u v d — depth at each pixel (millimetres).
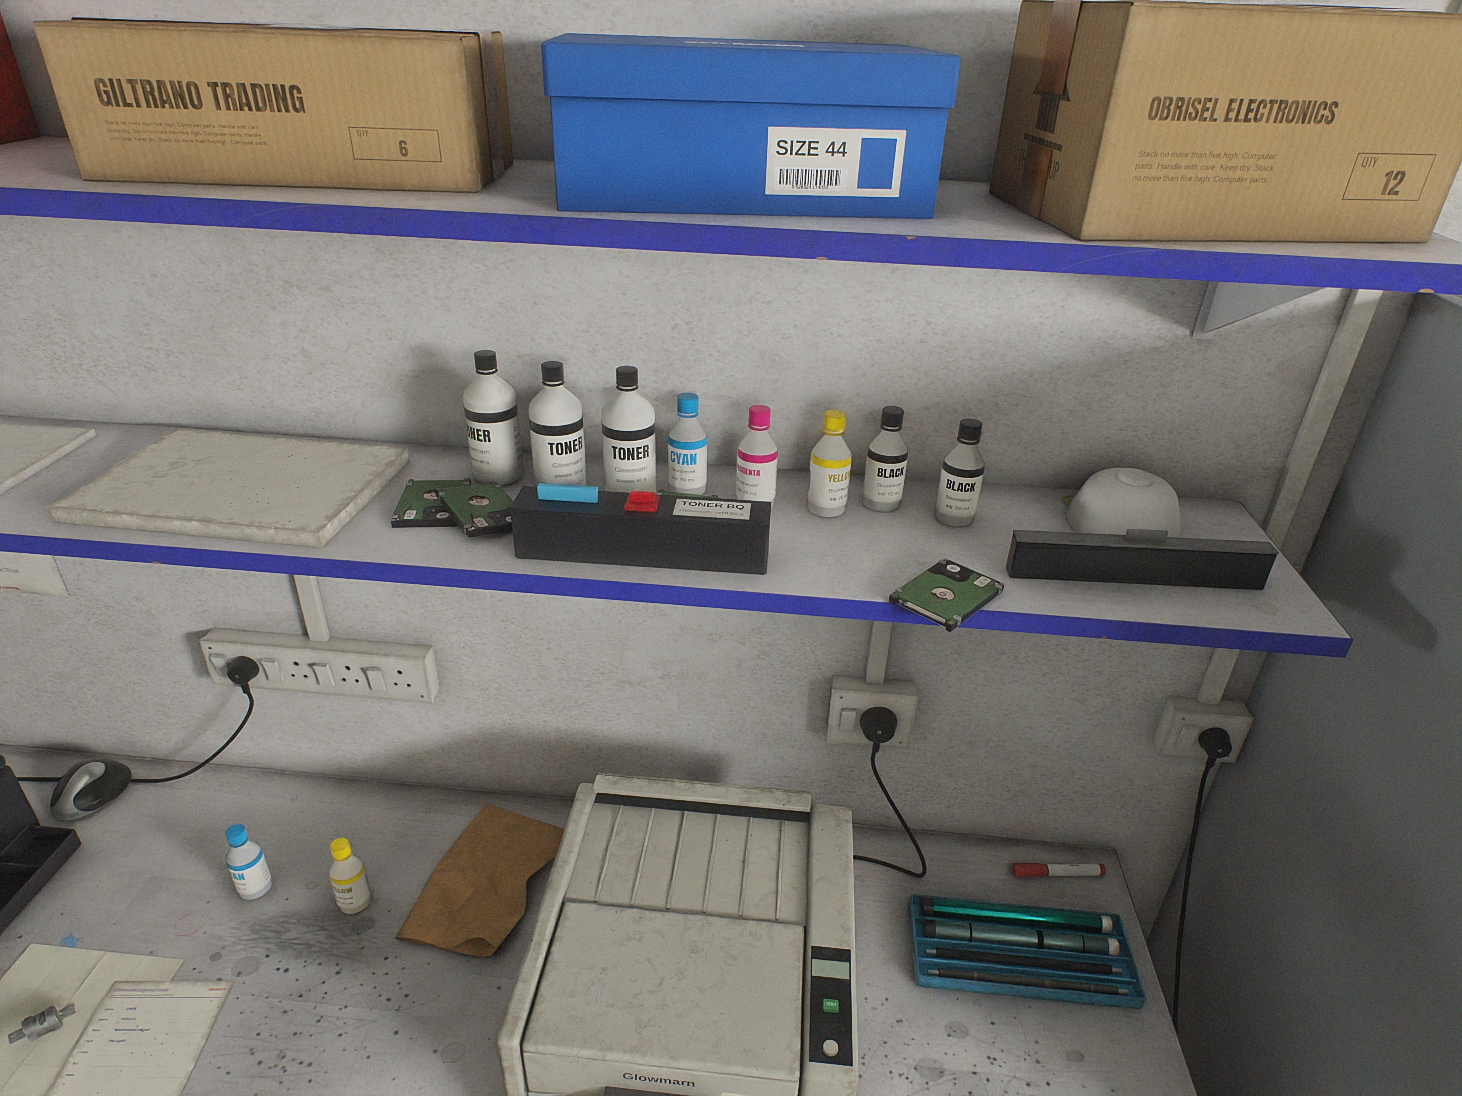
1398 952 908
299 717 1426
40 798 1421
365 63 744
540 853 1352
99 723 1474
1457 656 859
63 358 1143
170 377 1143
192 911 1257
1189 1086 1095
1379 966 935
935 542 985
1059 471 1098
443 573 913
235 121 765
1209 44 646
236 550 926
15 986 1154
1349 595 1031
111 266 1076
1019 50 799
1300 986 1068
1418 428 937
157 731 1471
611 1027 922
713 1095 917
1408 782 912
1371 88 675
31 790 1434
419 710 1395
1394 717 940
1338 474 1067
